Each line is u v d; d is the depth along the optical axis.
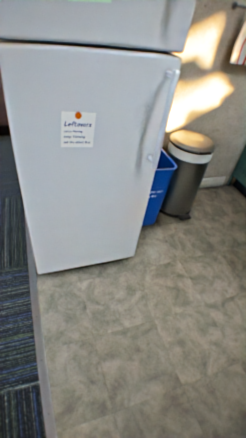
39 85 0.663
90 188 0.971
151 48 0.690
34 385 0.918
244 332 1.190
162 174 1.376
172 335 1.139
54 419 0.846
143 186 1.056
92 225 1.119
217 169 2.033
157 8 0.622
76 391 0.923
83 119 0.771
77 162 0.872
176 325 1.178
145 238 1.583
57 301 1.191
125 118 0.815
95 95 0.732
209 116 1.645
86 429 0.837
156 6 0.618
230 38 1.320
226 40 1.321
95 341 1.075
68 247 1.169
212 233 1.700
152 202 1.520
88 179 0.938
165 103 0.823
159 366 1.031
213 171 2.034
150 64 0.719
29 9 0.540
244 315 1.260
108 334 1.106
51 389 0.916
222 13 1.215
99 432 0.835
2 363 0.957
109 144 0.864
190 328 1.175
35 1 0.533
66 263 1.249
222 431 0.877
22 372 0.945
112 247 1.281
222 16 1.226
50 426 0.828
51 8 0.553
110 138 0.849
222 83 1.502
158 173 1.361
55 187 0.914
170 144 1.511
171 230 1.669
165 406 0.922
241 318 1.245
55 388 0.920
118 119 0.810
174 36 0.684
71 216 1.040
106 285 1.293
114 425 0.857
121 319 1.167
